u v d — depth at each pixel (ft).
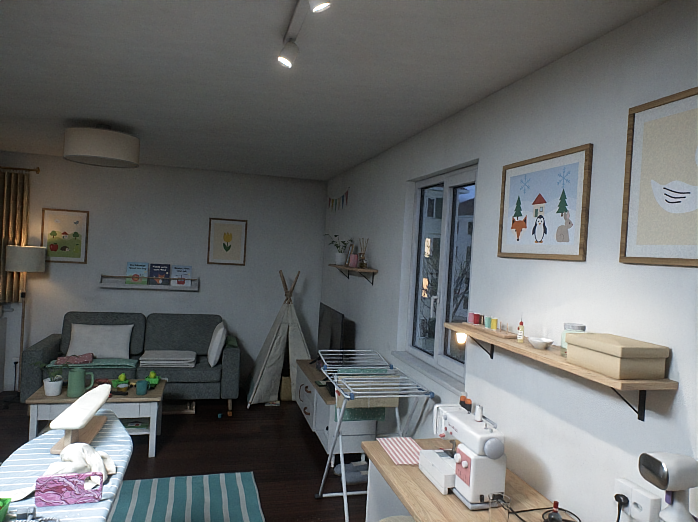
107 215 17.889
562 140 6.522
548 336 6.587
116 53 7.396
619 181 5.569
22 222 16.720
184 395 15.982
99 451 5.338
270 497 10.925
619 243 5.524
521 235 7.217
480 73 7.364
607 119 5.788
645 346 4.761
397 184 12.297
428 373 9.816
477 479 5.929
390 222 12.638
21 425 14.187
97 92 9.456
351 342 15.451
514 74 7.327
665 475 4.029
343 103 9.259
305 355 17.765
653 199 5.086
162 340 17.333
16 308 17.234
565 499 6.126
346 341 16.004
